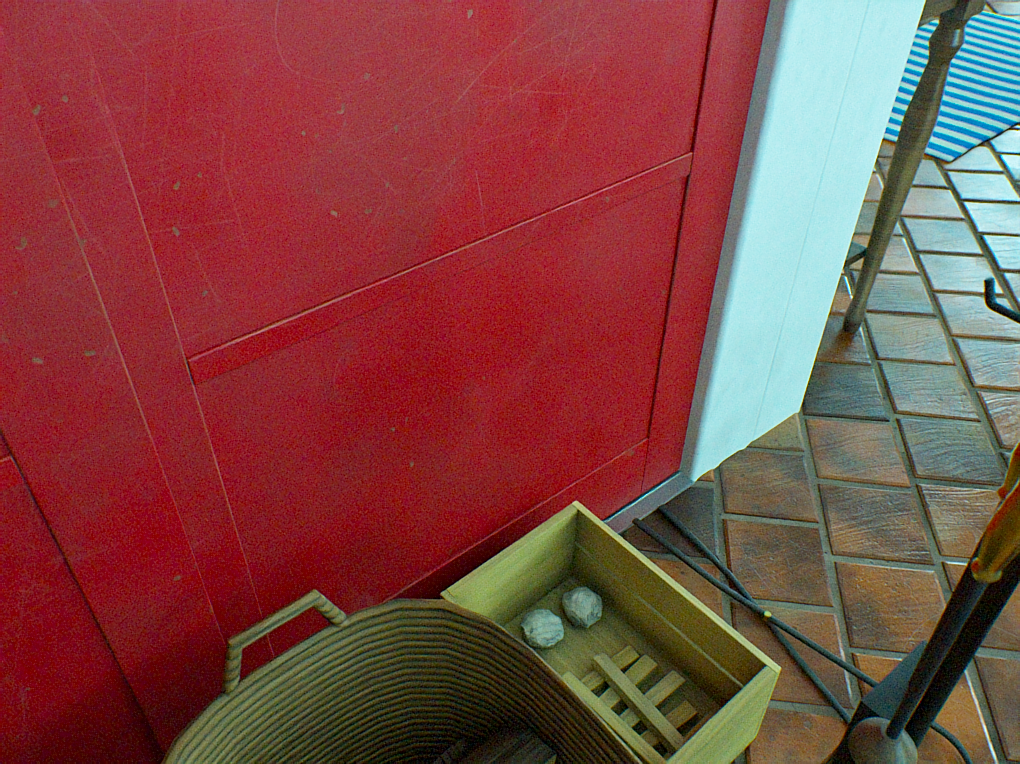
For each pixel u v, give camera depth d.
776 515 1.422
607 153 0.958
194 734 0.784
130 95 0.610
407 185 0.804
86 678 0.831
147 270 0.679
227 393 0.796
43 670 0.793
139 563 0.792
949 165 2.356
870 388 1.662
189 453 0.798
